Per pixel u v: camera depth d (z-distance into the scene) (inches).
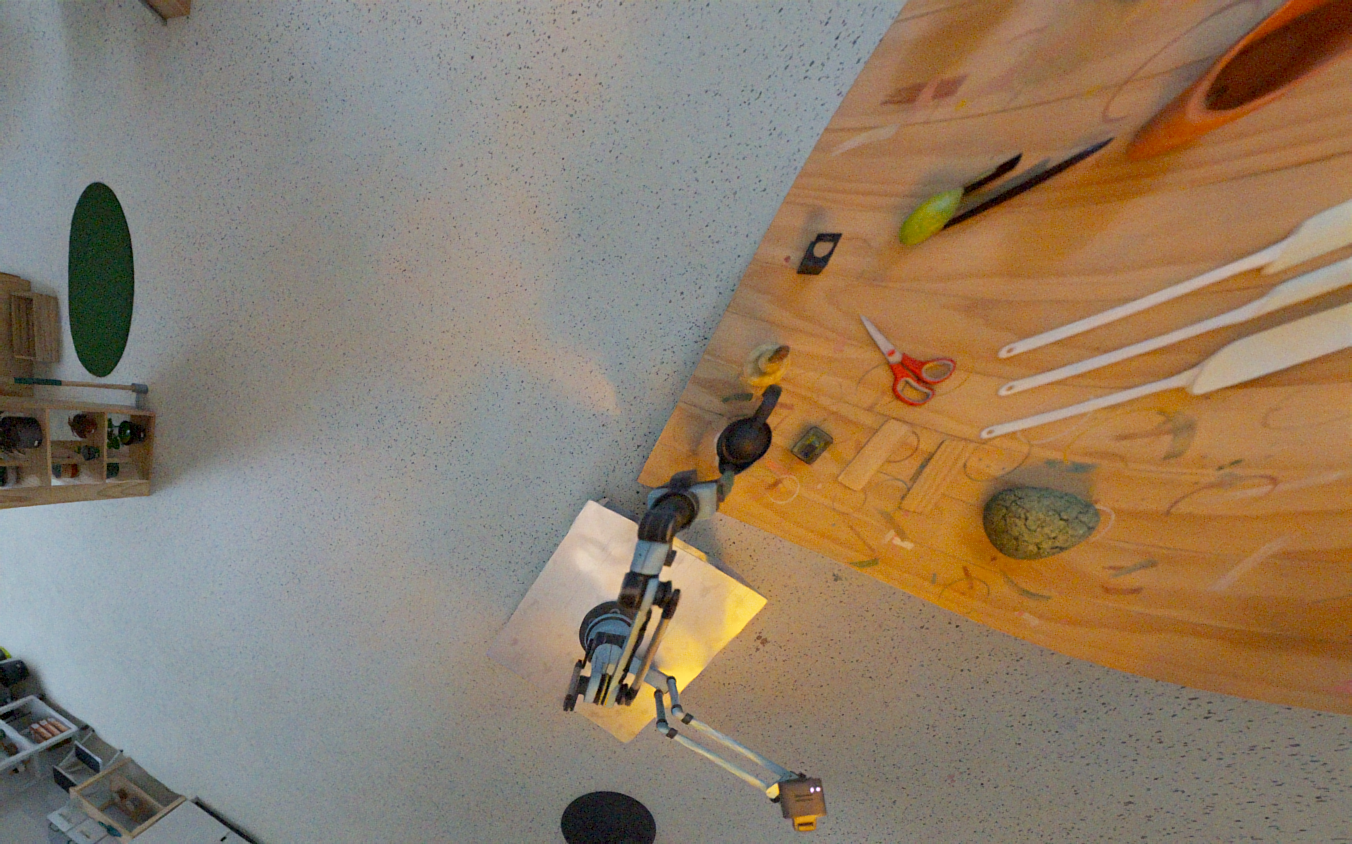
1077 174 23.92
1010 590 30.67
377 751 109.25
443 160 57.82
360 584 94.17
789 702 63.37
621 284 54.48
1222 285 23.48
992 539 29.35
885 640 54.19
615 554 46.69
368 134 60.58
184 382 95.32
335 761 117.43
